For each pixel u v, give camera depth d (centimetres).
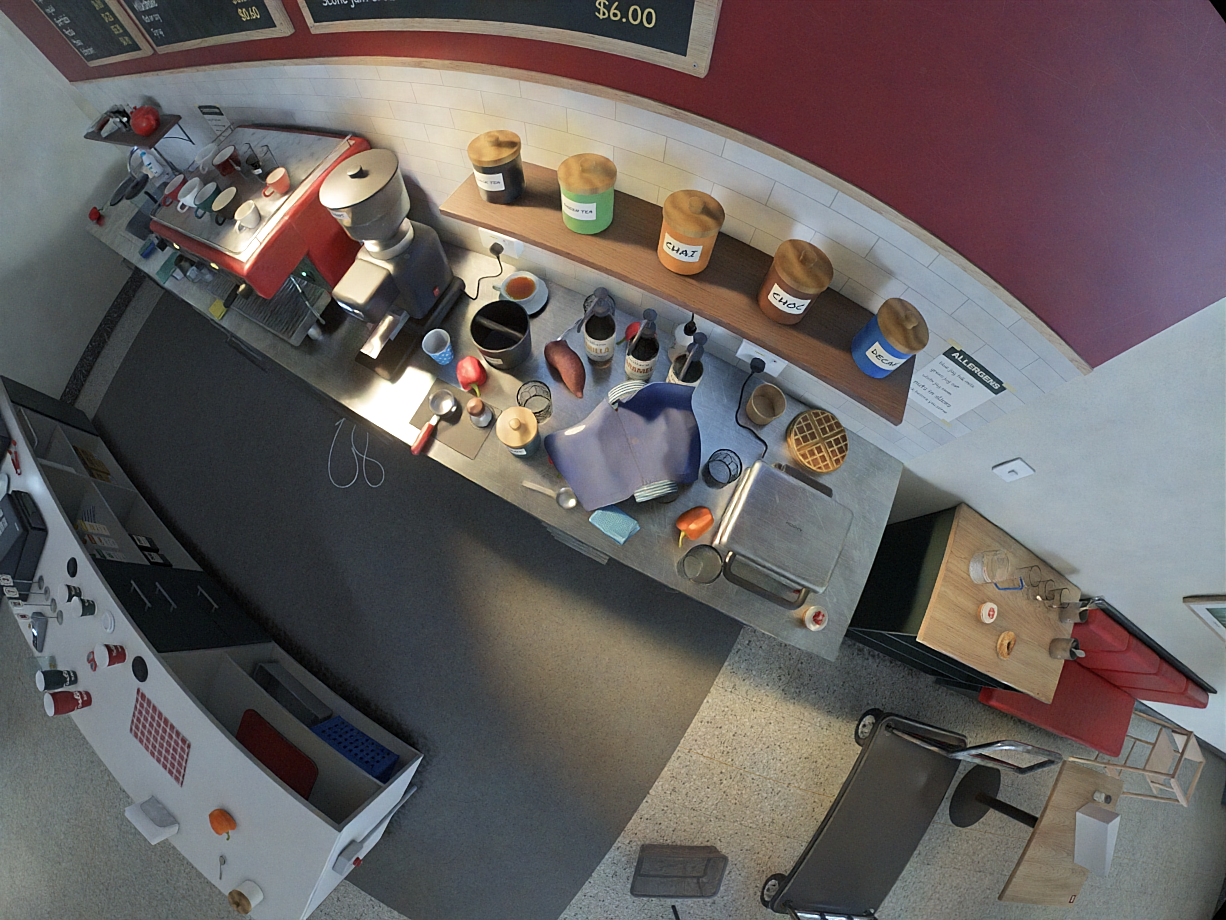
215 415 218.6
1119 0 14.2
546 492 117.3
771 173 65.6
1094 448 66.4
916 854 161.5
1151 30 14.0
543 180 87.4
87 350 218.4
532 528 207.5
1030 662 107.0
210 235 86.9
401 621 195.7
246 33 61.7
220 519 203.9
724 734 185.4
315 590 197.4
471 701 187.8
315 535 204.0
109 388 223.7
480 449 121.7
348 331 130.3
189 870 144.0
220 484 208.7
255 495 207.8
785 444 123.3
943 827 165.0
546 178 87.6
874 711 176.3
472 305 132.2
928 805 146.1
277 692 172.4
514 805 175.3
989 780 168.7
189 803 87.7
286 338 117.8
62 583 94.6
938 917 146.4
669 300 81.8
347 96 83.4
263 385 223.2
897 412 76.0
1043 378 63.5
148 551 177.7
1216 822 130.6
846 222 66.2
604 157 73.1
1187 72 14.1
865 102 44.1
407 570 201.5
